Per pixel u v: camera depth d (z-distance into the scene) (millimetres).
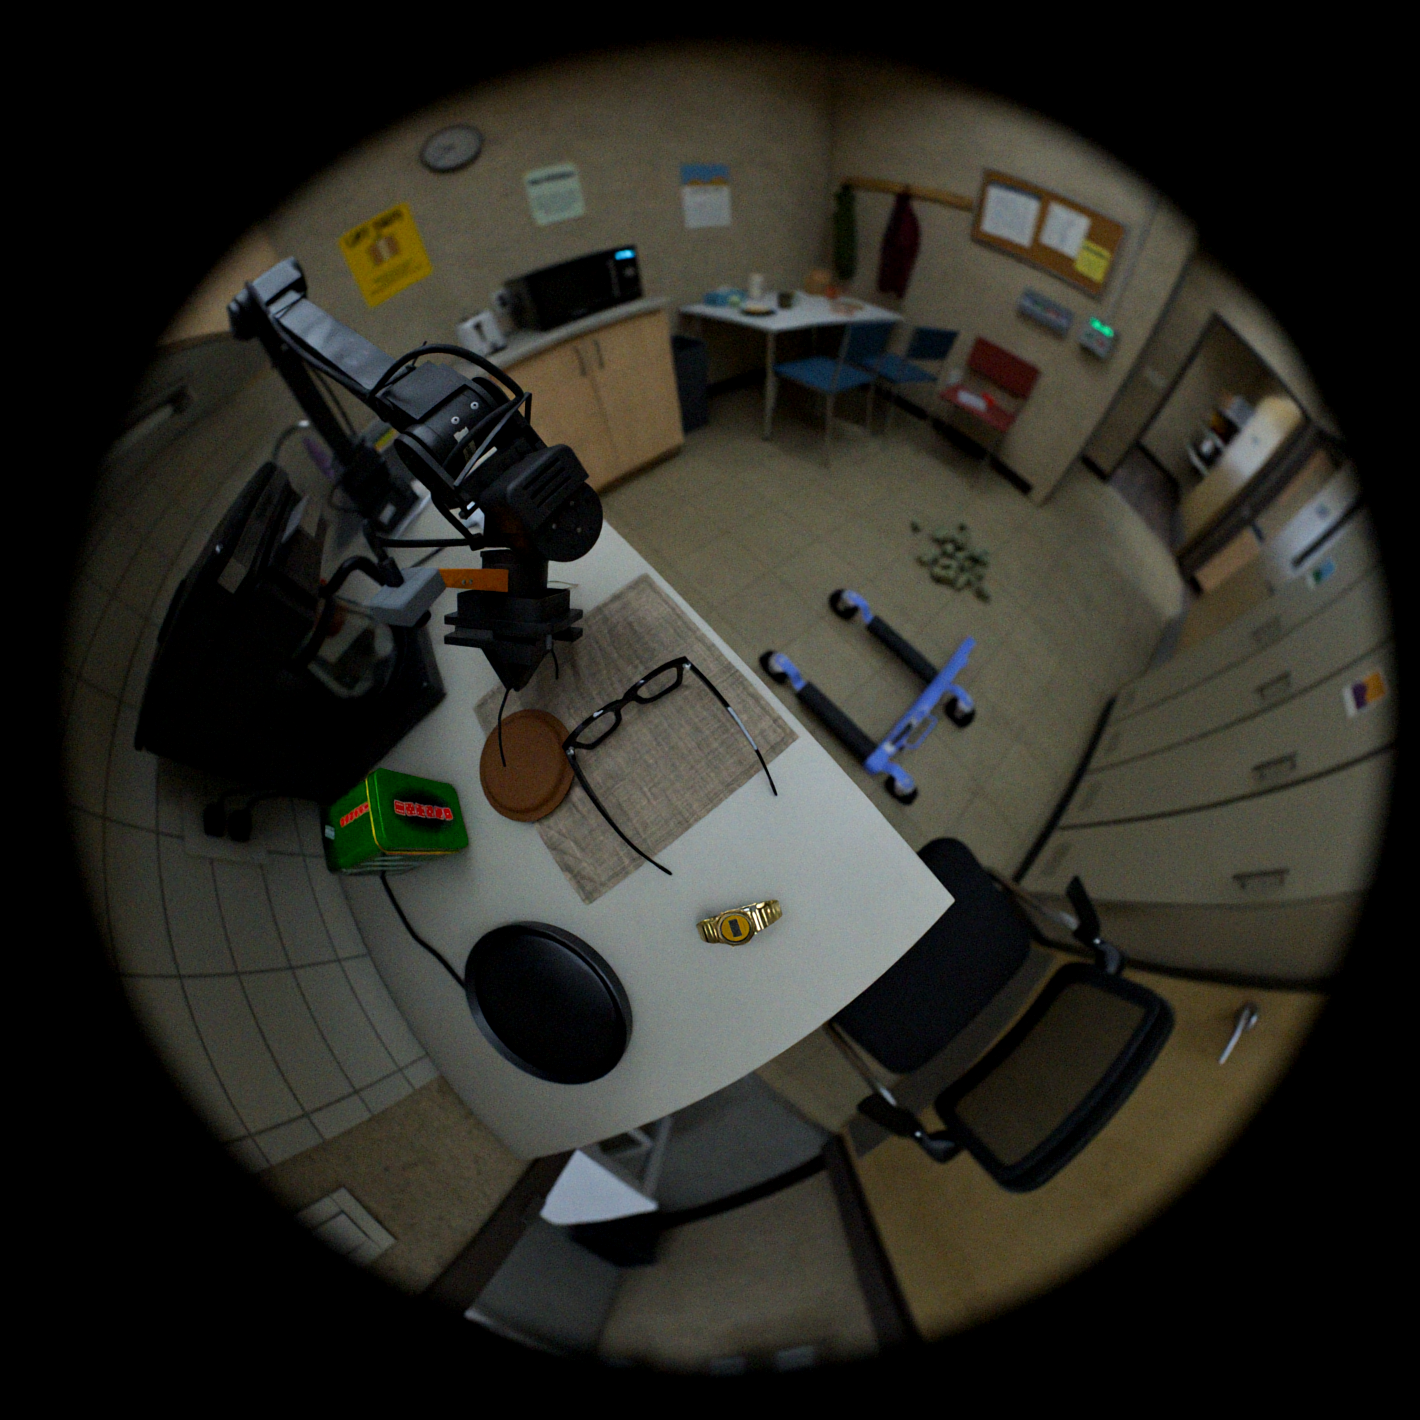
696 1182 676
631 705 367
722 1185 667
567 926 299
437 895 305
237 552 98
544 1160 200
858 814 326
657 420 1504
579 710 368
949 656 1368
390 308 520
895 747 1167
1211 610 879
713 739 353
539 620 256
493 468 187
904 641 1261
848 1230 291
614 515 1680
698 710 363
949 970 584
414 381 134
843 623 1428
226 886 119
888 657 1374
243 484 268
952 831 1149
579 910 304
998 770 1207
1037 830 1115
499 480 185
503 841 326
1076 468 1924
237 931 106
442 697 382
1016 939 596
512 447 190
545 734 341
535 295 716
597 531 233
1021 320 887
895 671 1354
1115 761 904
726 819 330
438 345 110
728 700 365
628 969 285
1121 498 1840
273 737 206
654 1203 387
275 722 215
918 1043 537
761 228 1013
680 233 915
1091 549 1594
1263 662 304
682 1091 237
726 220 908
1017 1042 386
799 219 993
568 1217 322
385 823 220
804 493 1683
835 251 1177
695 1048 256
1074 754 1199
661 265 1066
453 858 319
